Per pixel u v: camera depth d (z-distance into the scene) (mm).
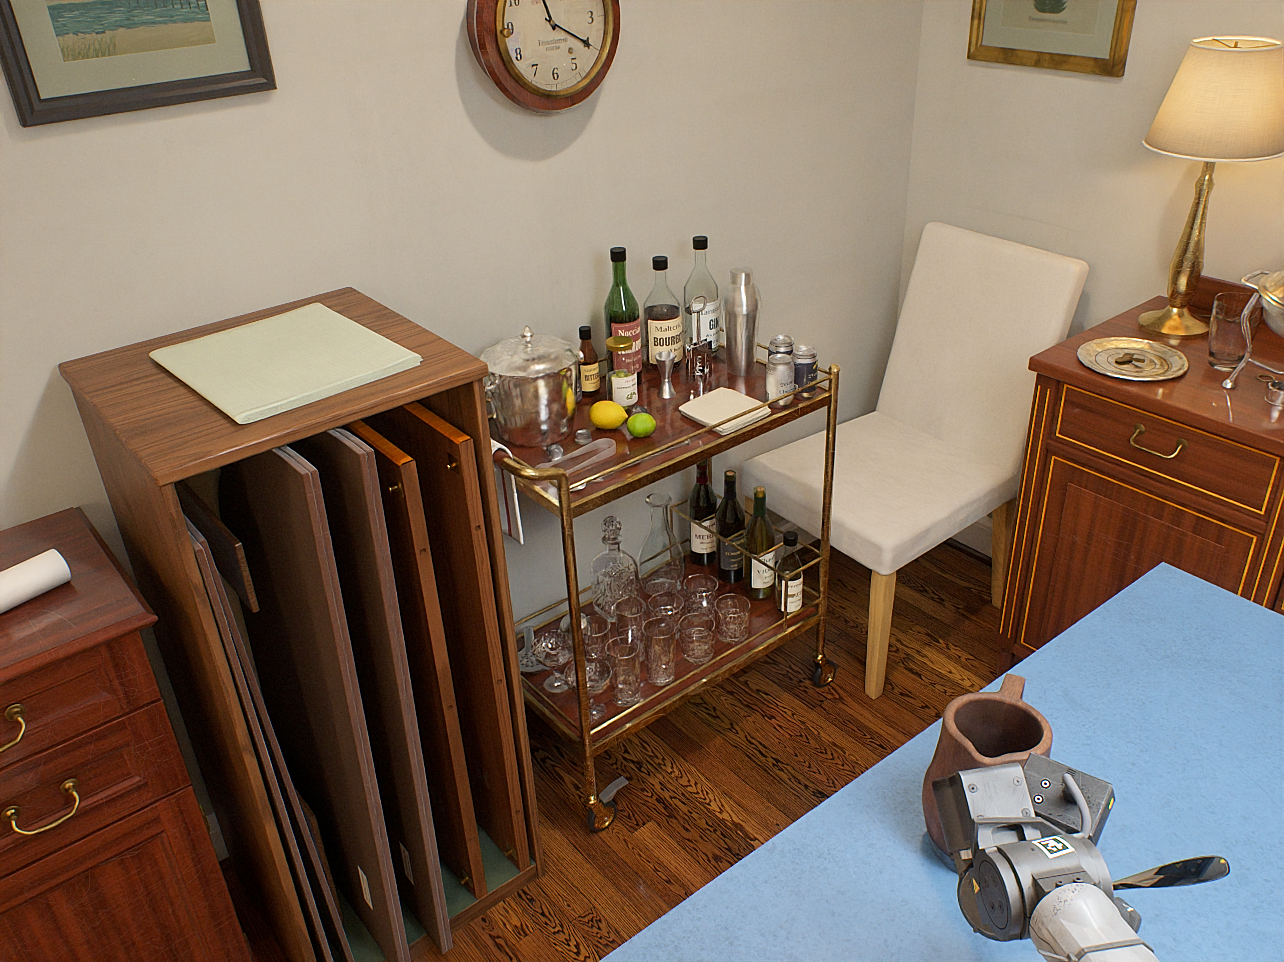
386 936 1966
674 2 2221
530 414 2065
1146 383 2064
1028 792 776
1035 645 2475
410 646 1903
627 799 2402
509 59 1921
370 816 1781
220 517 1931
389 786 1942
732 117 2436
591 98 2179
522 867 2181
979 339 2678
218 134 1752
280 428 1478
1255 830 1190
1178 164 2345
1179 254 2201
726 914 1120
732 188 2516
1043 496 2312
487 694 1978
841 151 2706
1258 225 2260
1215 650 1453
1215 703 1365
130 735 1579
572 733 2242
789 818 2339
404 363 1629
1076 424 2187
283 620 1812
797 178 2641
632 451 2092
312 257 1929
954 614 2934
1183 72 2033
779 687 2704
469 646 1965
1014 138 2628
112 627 1486
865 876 1155
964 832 783
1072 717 1352
